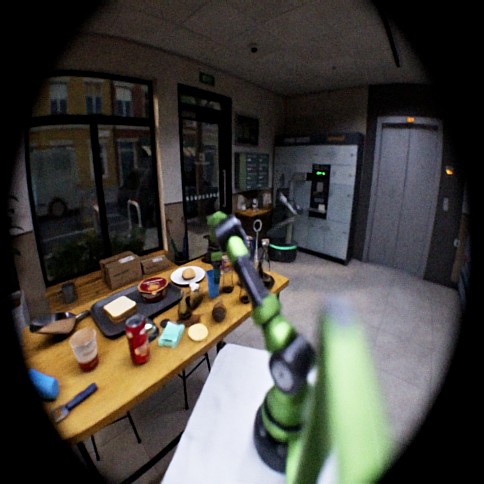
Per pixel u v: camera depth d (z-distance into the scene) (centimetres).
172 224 294.6
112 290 209.9
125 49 209.9
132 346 62.6
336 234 379.6
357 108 356.3
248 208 390.9
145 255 284.5
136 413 148.7
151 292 92.5
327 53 248.1
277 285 110.4
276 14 181.7
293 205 379.0
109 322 82.2
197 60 277.3
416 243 335.8
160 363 66.3
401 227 349.7
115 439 129.6
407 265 351.4
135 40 213.8
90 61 186.9
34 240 177.5
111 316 81.6
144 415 147.9
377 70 273.9
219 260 91.3
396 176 342.2
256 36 221.1
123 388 57.3
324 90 388.0
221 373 72.6
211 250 91.3
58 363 61.8
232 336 226.2
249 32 213.5
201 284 111.4
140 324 63.2
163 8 167.8
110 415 50.6
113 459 117.5
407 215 339.8
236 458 49.2
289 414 44.6
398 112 311.9
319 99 401.0
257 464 47.9
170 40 223.1
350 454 8.9
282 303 279.7
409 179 328.3
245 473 46.2
